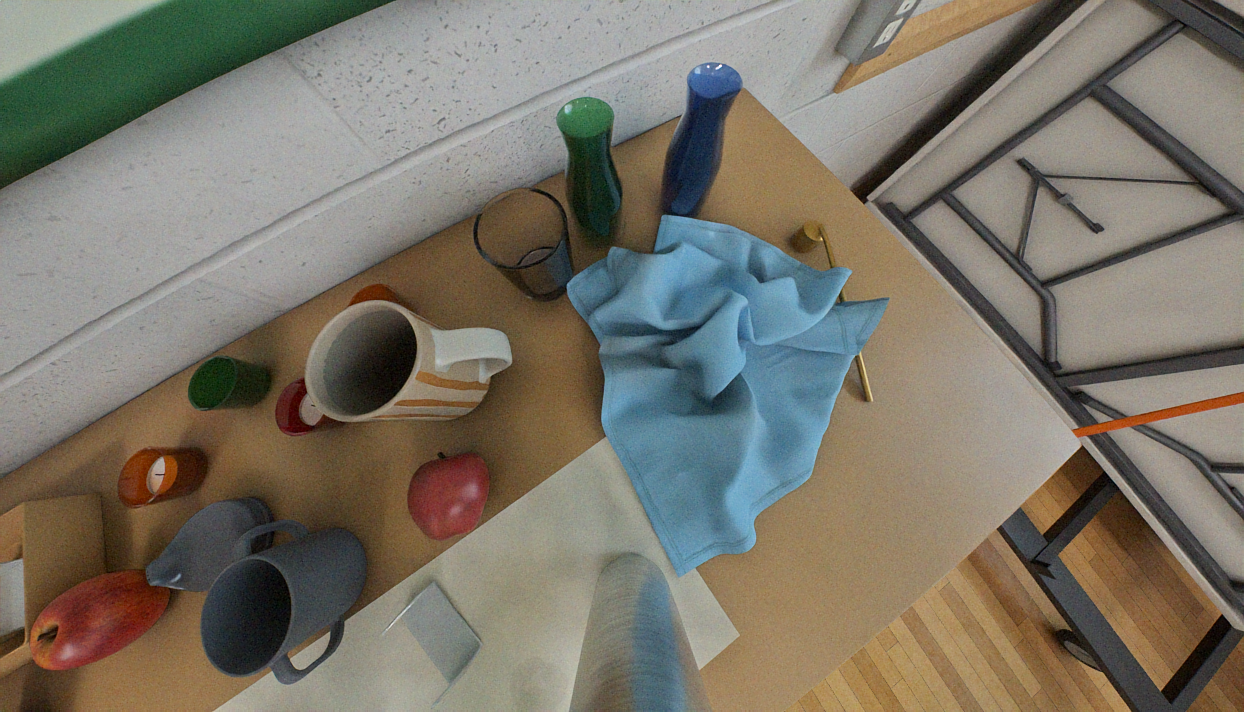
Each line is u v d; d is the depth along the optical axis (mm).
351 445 294
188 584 234
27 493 283
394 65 214
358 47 196
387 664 242
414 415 220
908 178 1048
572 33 259
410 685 237
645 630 159
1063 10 736
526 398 303
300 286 324
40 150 130
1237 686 850
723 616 248
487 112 279
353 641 247
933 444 282
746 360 308
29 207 164
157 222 209
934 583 250
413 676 239
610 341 288
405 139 261
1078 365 873
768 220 356
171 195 202
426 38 211
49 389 254
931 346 309
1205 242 600
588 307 327
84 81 123
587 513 273
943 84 803
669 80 353
